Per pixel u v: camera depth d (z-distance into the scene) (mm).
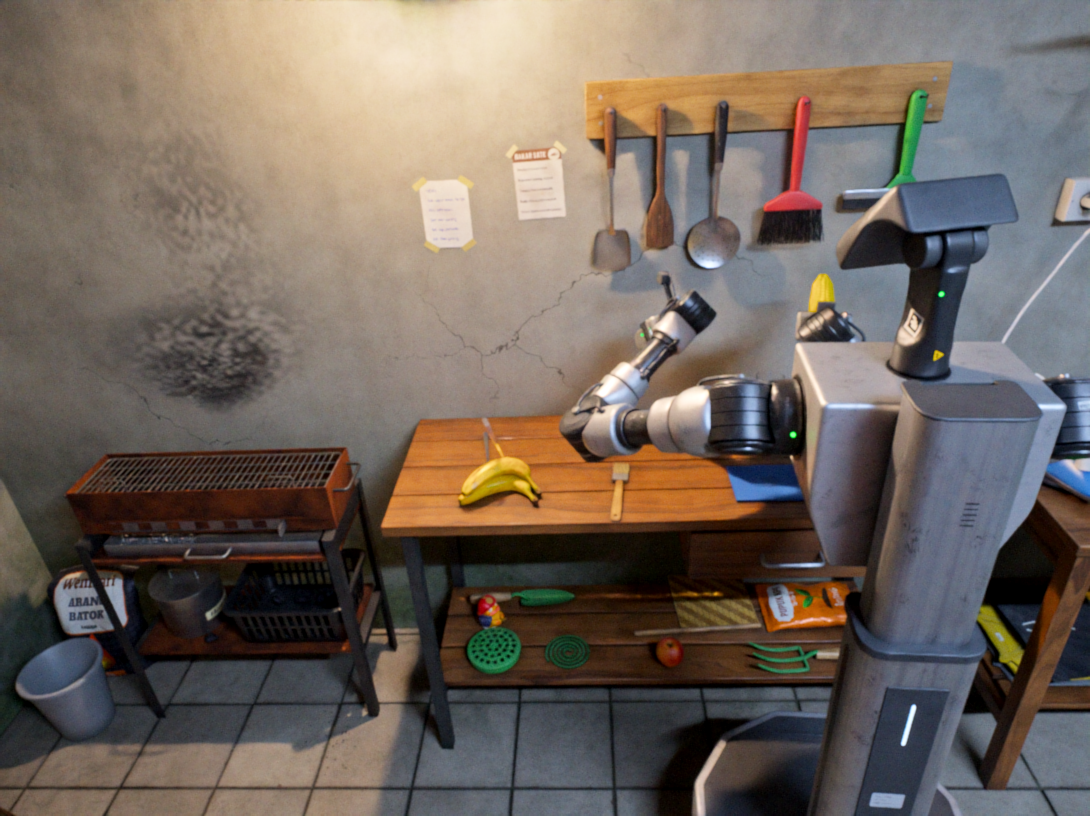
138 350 1832
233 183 1617
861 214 1601
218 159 1592
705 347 1772
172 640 1943
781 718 1632
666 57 1462
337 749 1924
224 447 1968
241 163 1595
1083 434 977
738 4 1411
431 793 1803
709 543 1510
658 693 2019
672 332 1376
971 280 1665
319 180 1607
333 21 1451
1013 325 1653
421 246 1672
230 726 2004
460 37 1457
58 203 1653
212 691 2110
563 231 1643
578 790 1789
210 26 1463
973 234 881
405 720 1989
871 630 986
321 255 1692
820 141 1529
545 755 1875
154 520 1732
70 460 2008
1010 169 1543
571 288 1709
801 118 1469
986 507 852
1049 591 1465
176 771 1894
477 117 1530
